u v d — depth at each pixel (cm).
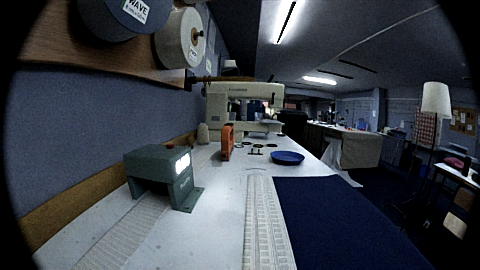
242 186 36.4
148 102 43.5
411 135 230.5
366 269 9.7
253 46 177.1
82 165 18.6
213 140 85.4
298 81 514.0
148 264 12.0
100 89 22.4
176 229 19.9
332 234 18.4
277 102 87.6
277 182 38.5
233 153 64.4
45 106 8.3
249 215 25.1
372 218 19.3
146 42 32.0
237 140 84.7
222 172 44.4
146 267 11.4
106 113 25.7
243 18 108.4
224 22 115.7
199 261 14.6
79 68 14.7
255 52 199.5
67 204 11.8
